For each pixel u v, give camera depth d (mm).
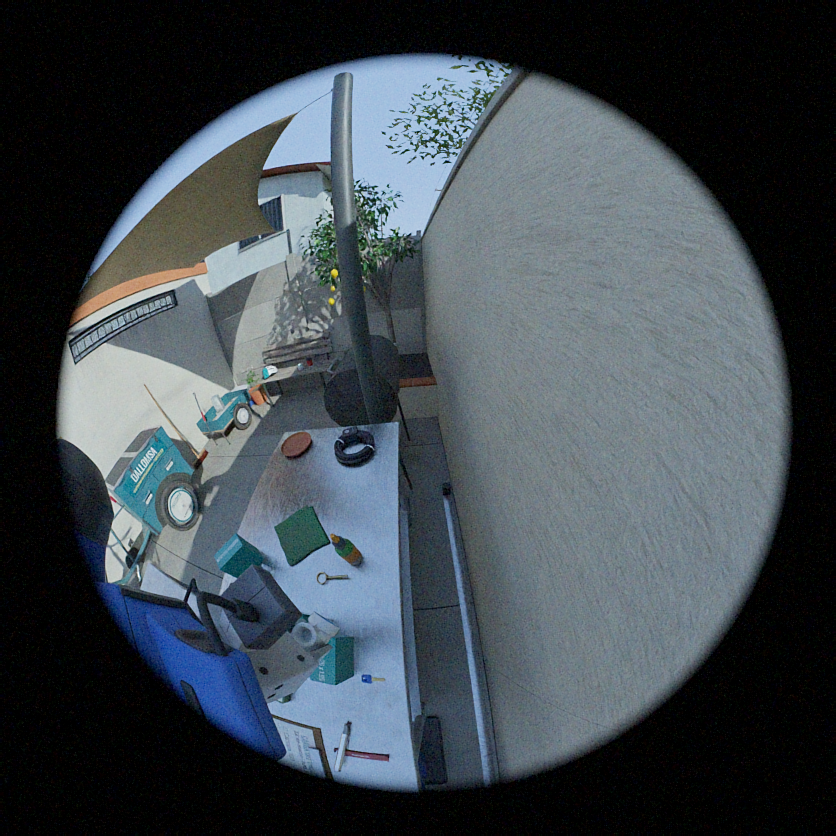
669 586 74
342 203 412
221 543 1108
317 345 2686
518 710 215
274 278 2055
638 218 72
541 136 94
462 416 1067
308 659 85
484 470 754
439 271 1211
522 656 325
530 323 350
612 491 190
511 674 348
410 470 1783
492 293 494
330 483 641
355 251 537
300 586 377
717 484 55
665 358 108
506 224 320
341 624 317
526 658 303
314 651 109
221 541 1122
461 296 800
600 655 114
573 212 150
